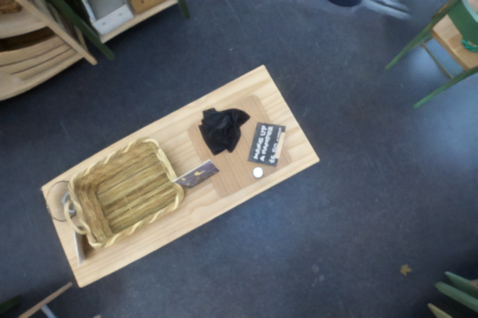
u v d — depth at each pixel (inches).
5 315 64.84
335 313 60.90
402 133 66.73
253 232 64.88
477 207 62.78
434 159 65.22
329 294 61.72
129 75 73.15
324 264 62.88
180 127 37.04
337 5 73.42
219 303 62.72
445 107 67.17
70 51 66.56
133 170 36.03
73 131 71.52
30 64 64.56
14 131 72.68
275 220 65.05
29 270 66.15
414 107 66.97
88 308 63.85
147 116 70.97
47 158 70.78
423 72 69.02
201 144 36.37
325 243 63.62
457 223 62.40
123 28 66.44
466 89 67.64
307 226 64.44
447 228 62.34
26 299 65.07
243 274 63.49
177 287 63.78
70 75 74.44
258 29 73.28
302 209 65.13
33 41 69.32
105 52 70.14
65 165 70.12
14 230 68.06
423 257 61.63
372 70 69.77
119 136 70.51
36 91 74.36
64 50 65.23
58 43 62.41
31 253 66.83
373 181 65.28
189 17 74.72
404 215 63.56
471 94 67.36
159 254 65.22
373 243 62.99
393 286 61.02
